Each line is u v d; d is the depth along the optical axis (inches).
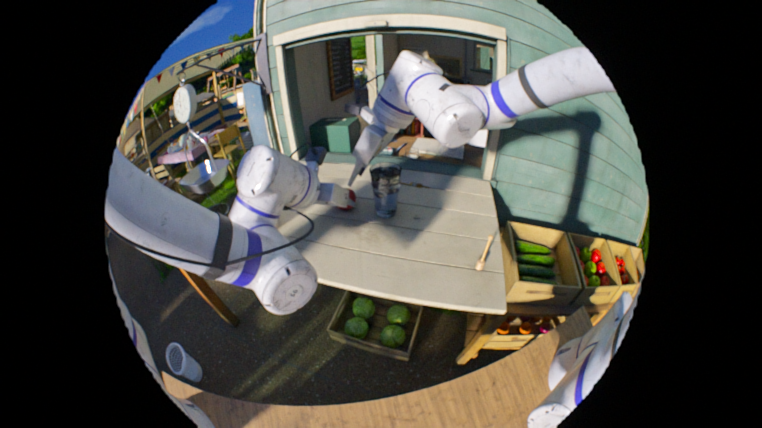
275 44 26.76
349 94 67.59
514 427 11.24
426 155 50.18
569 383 6.92
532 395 13.70
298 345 52.89
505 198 37.05
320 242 25.65
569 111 23.18
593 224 32.79
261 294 11.46
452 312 58.97
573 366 9.13
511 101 13.33
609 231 31.46
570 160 28.09
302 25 25.90
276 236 14.16
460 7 19.33
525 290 25.79
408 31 23.88
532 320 40.92
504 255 32.67
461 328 54.96
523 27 17.57
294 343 53.26
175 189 69.95
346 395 42.95
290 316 59.53
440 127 14.20
